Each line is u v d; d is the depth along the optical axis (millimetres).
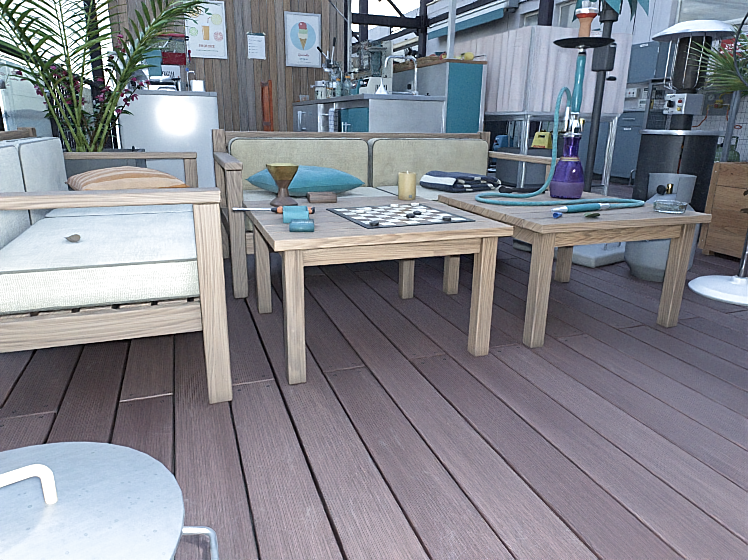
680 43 3192
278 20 6661
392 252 1484
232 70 6637
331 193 1990
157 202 1184
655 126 6267
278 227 1477
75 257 1278
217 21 6426
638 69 6264
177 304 1297
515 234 1789
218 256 1268
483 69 4045
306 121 5535
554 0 7951
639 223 1708
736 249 2864
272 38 6694
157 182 2129
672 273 1888
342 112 4407
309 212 1693
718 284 2326
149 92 3368
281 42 6742
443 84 4009
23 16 2186
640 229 1776
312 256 1407
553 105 3962
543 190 2058
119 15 6076
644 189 3361
